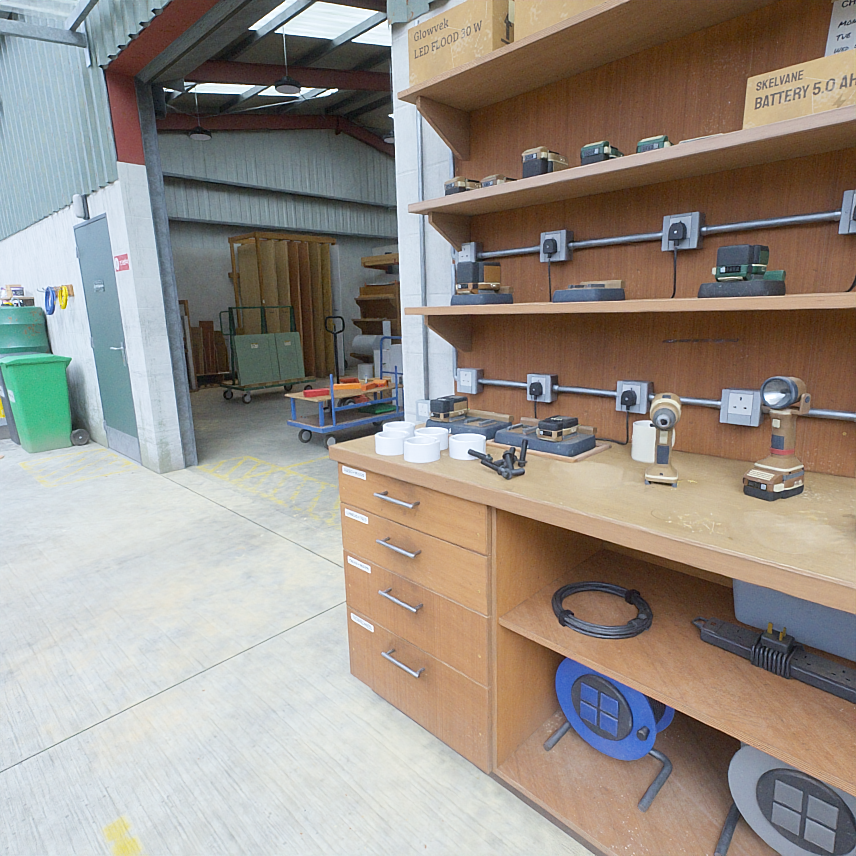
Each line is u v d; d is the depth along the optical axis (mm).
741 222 1298
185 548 3137
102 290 4815
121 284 4465
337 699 1895
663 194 1433
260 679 2010
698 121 1351
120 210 4202
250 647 2205
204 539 3252
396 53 2016
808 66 1042
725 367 1397
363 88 8774
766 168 1270
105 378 5202
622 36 1332
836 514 1055
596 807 1339
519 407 1866
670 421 1117
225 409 7507
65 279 5573
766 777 1146
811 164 1213
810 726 1008
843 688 1059
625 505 1128
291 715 1829
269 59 7896
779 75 1073
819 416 1254
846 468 1258
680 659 1197
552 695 1624
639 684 1124
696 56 1332
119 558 3039
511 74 1525
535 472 1362
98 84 4050
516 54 1405
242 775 1604
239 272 10237
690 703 1068
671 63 1372
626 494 1191
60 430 5547
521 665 1478
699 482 1255
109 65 3912
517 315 1810
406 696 1651
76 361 5813
